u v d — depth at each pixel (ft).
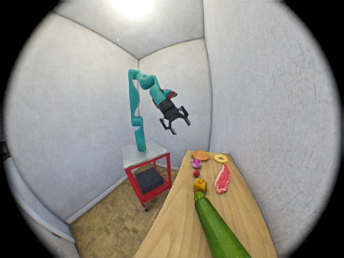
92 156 1.913
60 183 0.730
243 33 0.260
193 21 1.226
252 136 0.516
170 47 2.636
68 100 1.079
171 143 3.904
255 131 0.474
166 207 0.402
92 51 1.200
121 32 1.371
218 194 0.452
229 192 0.440
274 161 0.240
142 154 1.928
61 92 0.832
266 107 0.329
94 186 1.762
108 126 2.570
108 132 2.582
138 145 2.058
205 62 2.356
